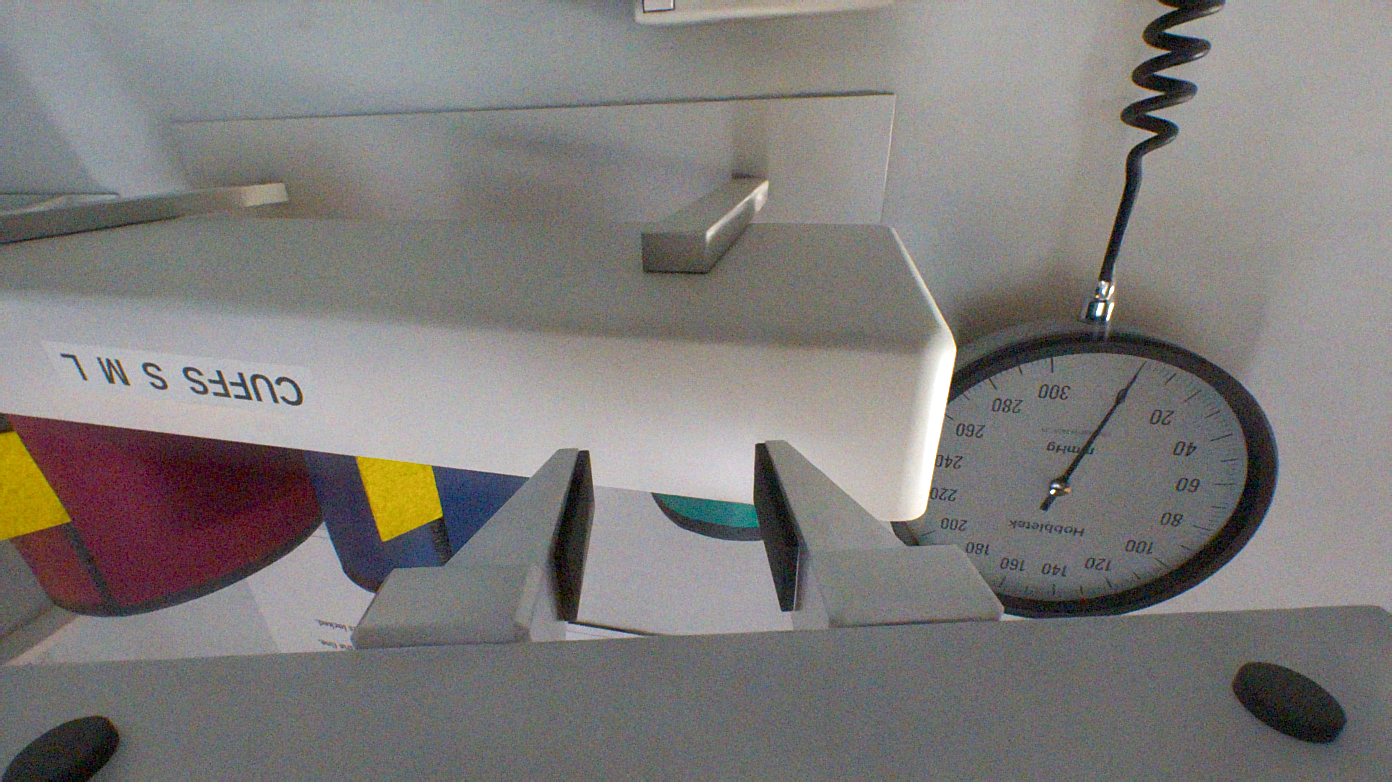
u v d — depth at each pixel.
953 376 0.271
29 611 0.518
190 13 0.347
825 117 0.288
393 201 0.366
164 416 0.177
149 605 0.269
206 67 0.360
